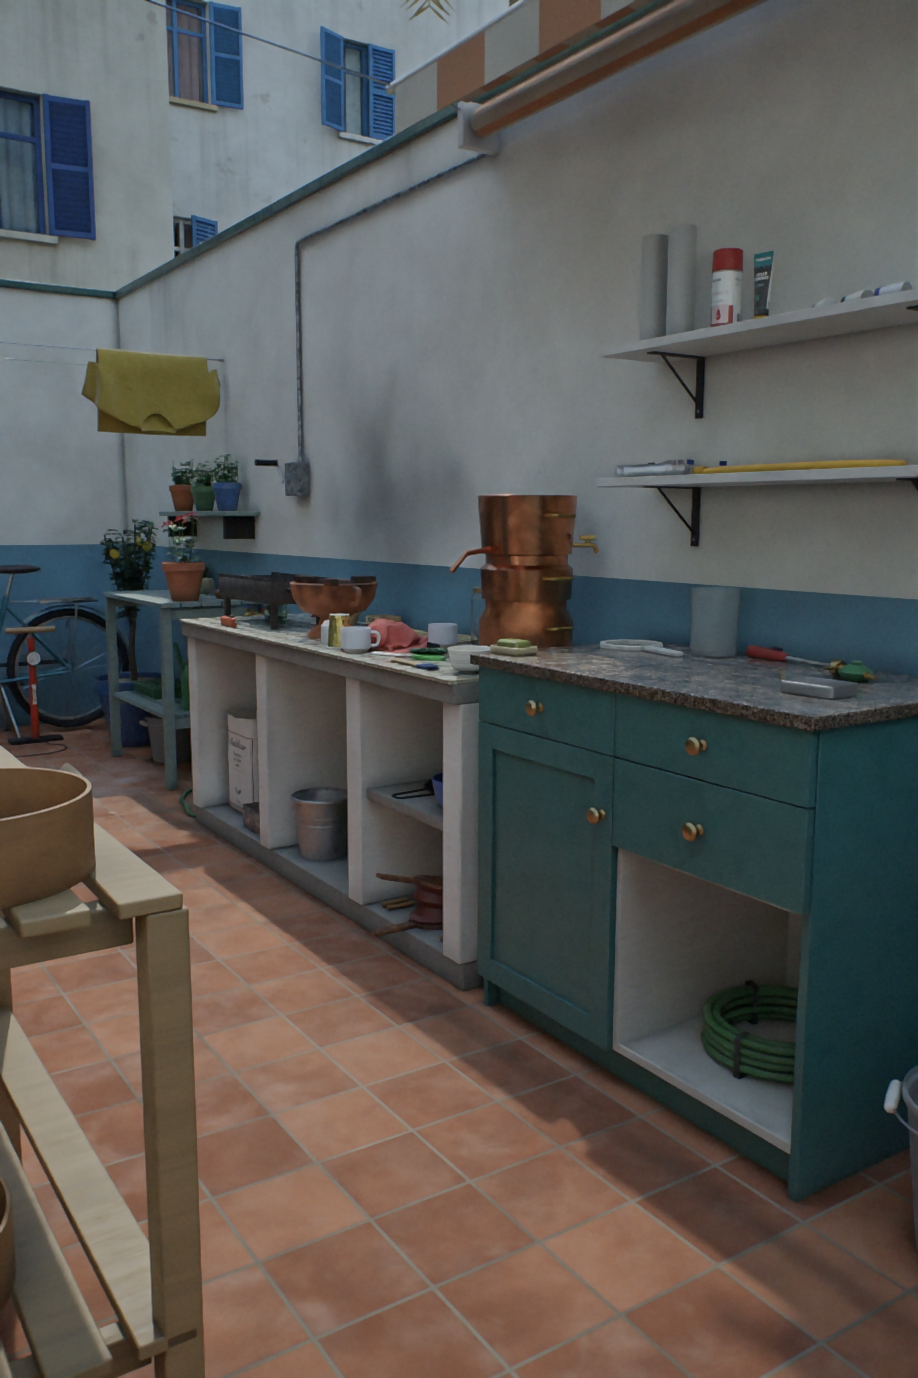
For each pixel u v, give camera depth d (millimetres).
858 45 2230
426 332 3638
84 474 6298
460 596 3597
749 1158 2061
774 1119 2010
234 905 3394
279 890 3532
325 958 2989
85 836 1070
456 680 2652
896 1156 2070
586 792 2296
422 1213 1896
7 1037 1708
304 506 4495
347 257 4035
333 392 4209
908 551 2229
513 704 2472
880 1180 1994
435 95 2858
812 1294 1701
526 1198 1938
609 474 2953
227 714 4255
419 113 2927
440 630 3265
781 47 2385
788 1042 2122
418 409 3717
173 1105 1058
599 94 2866
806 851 1825
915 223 2158
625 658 2491
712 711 1952
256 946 3071
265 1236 1834
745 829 1929
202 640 4163
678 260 2498
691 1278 1736
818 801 1823
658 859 2119
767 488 2514
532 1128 2161
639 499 2865
